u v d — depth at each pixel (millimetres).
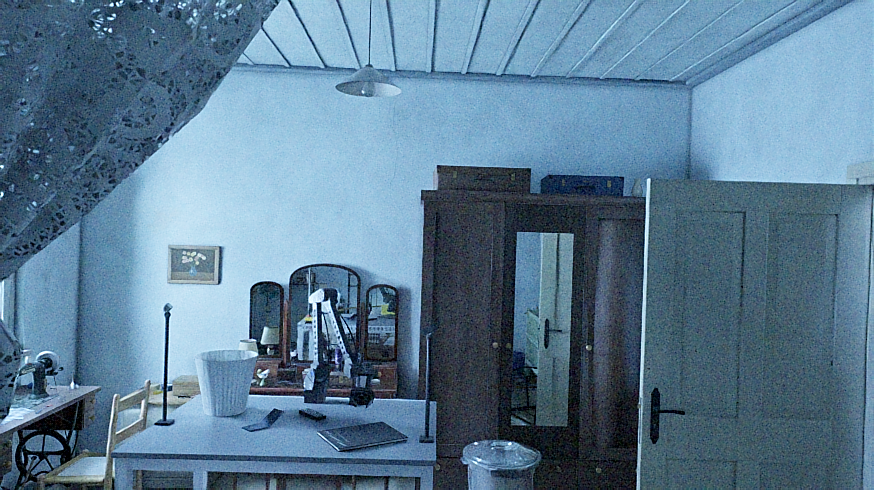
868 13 2772
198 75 415
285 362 4413
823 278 2725
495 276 3885
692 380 2734
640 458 2738
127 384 4425
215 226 4426
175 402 4032
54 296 4107
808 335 2729
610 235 3913
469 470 3564
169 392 4249
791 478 2740
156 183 4408
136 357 4424
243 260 4437
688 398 2735
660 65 4073
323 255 4455
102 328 4413
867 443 2768
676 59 3933
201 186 4418
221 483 4252
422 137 4464
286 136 4432
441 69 4320
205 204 4421
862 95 2788
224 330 4441
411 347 4487
